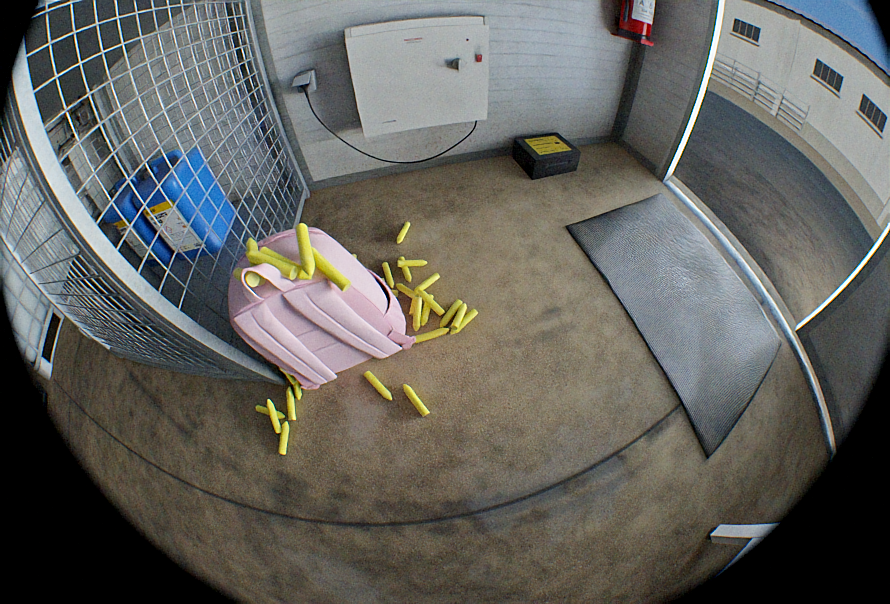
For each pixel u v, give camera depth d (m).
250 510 0.156
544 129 1.149
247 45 0.558
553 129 1.161
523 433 0.396
